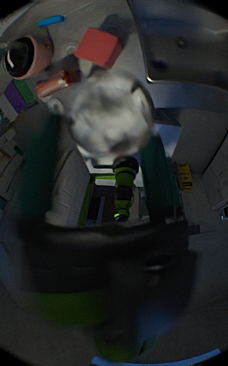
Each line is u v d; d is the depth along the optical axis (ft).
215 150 3.911
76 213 5.582
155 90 0.839
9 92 1.090
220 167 3.563
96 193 10.986
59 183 4.422
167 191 0.217
